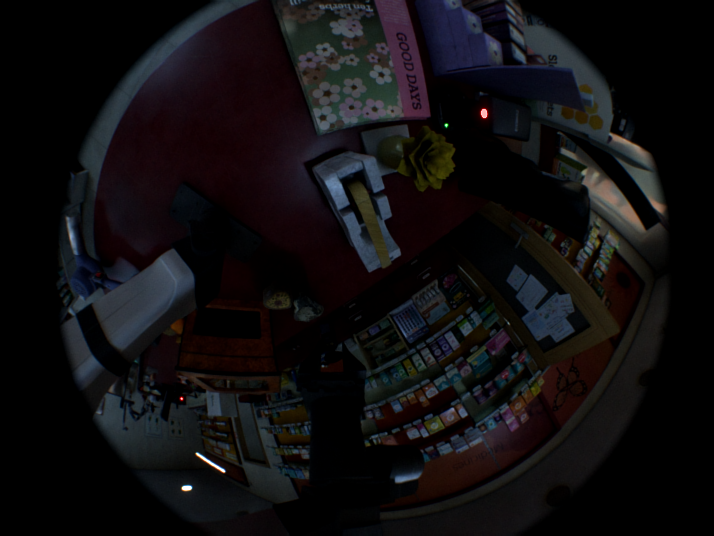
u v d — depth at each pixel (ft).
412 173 0.625
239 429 5.169
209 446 4.215
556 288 1.959
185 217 0.510
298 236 0.994
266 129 0.492
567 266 1.564
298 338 5.855
